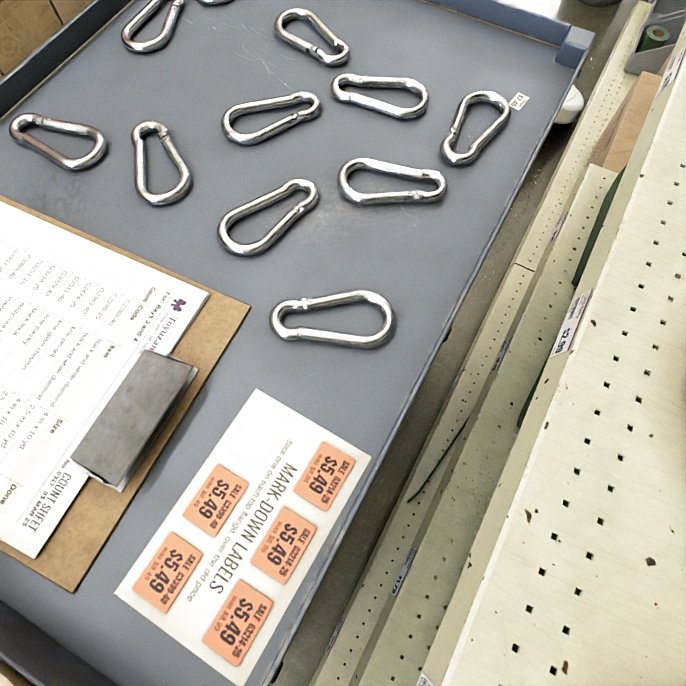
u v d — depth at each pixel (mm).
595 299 409
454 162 439
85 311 380
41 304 382
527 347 759
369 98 466
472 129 464
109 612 304
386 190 435
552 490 348
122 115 472
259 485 334
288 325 383
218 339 374
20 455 336
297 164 447
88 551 315
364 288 396
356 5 537
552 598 321
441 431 1077
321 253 409
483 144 446
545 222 1300
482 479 680
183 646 297
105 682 282
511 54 506
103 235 416
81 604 306
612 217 465
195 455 343
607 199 833
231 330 378
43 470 332
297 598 307
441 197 423
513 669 305
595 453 358
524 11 498
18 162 448
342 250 410
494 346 1158
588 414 370
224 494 330
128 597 307
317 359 371
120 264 397
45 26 1790
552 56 504
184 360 368
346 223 421
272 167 446
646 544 334
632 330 397
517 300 1207
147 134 462
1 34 1668
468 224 421
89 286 389
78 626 301
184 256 408
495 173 443
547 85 488
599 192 879
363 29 521
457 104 477
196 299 384
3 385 356
